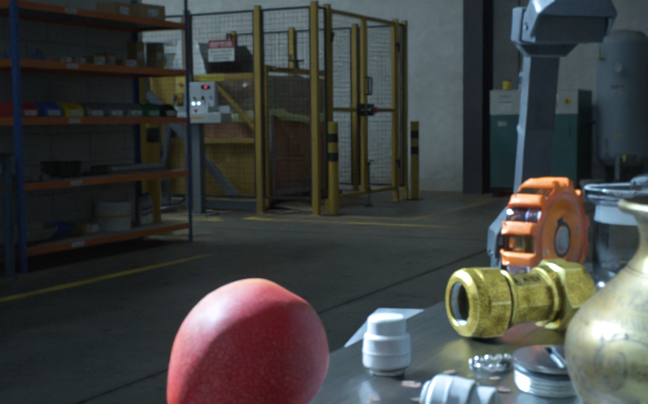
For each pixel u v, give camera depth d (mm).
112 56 7067
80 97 7310
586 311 381
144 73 7138
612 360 350
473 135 12234
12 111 6198
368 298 5176
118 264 6518
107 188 7610
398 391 557
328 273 6038
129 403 3285
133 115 7131
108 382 3554
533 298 687
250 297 463
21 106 6079
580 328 375
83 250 7255
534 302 687
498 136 11681
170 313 4826
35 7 6163
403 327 591
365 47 10564
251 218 9511
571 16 1186
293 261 6571
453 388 466
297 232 8281
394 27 11206
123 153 7764
